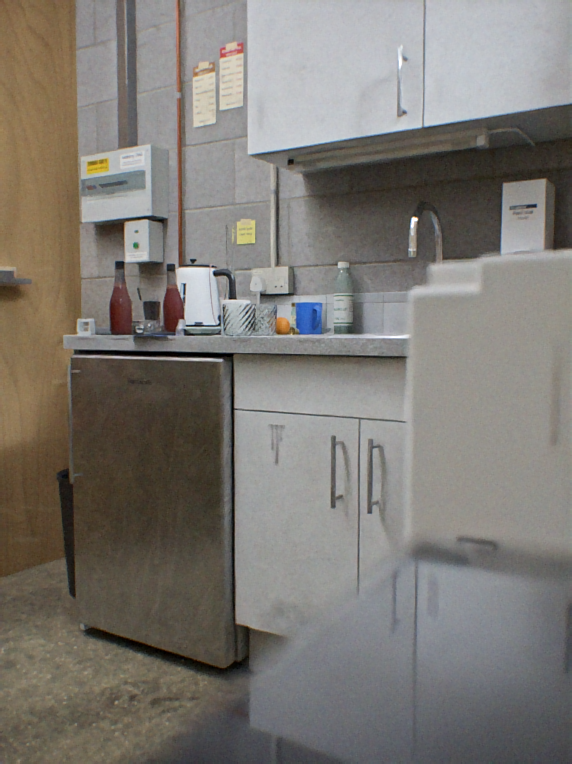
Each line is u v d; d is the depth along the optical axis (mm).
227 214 2486
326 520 1695
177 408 1869
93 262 2853
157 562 1942
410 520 404
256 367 1775
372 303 2201
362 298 2218
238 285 2480
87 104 2816
